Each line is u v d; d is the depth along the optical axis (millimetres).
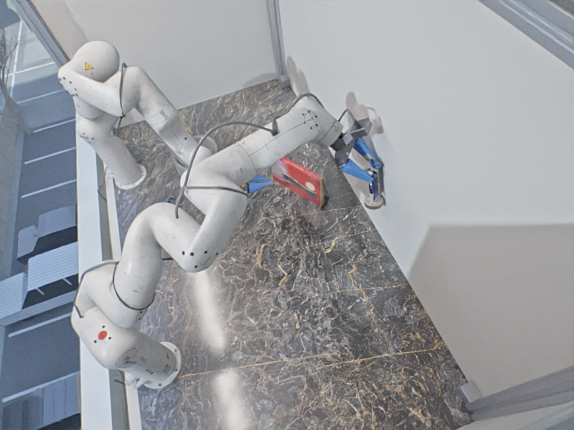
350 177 1277
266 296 1112
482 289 723
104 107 909
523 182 525
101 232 1998
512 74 479
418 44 647
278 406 946
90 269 765
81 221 2035
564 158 448
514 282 622
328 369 982
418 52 655
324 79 1183
